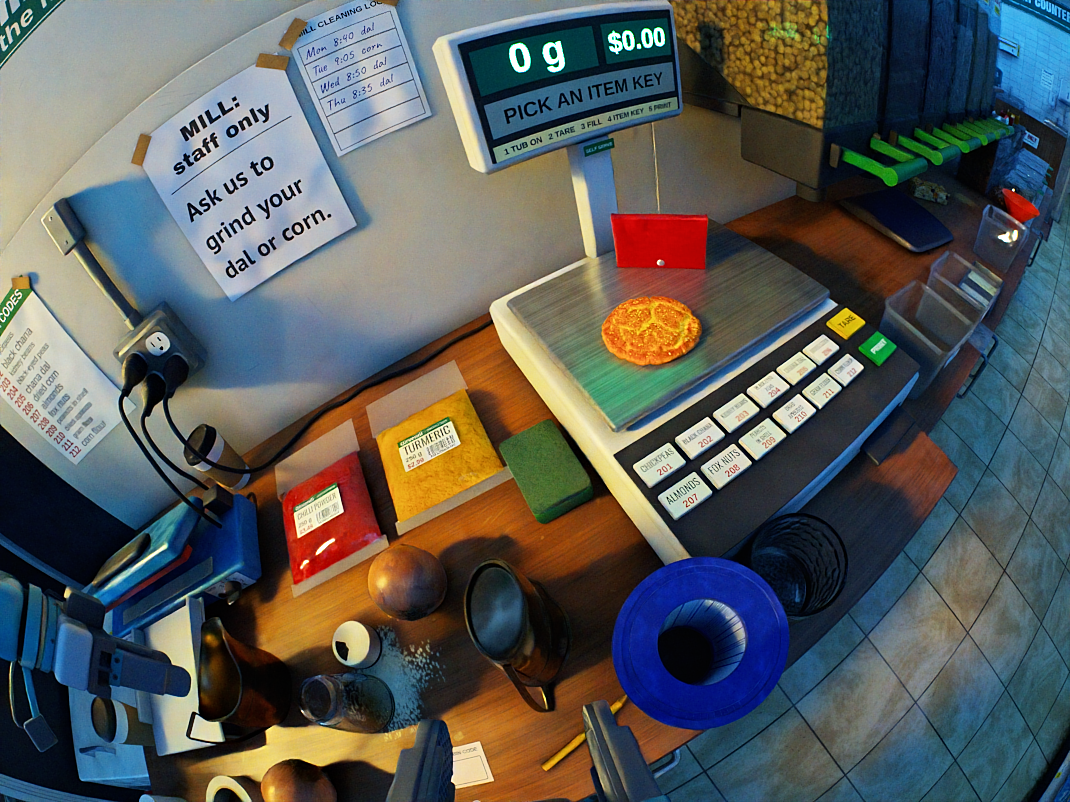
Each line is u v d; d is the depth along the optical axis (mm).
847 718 760
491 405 530
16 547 360
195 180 318
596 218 480
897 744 643
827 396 332
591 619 350
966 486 1030
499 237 575
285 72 301
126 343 350
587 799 656
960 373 438
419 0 310
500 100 328
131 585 315
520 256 613
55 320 282
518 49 298
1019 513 875
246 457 570
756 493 303
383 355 609
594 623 347
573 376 394
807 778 688
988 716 538
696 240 426
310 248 449
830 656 893
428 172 465
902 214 652
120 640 201
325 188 412
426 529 440
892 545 313
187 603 352
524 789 260
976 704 589
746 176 703
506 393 537
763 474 311
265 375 523
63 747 222
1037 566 729
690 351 383
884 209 667
